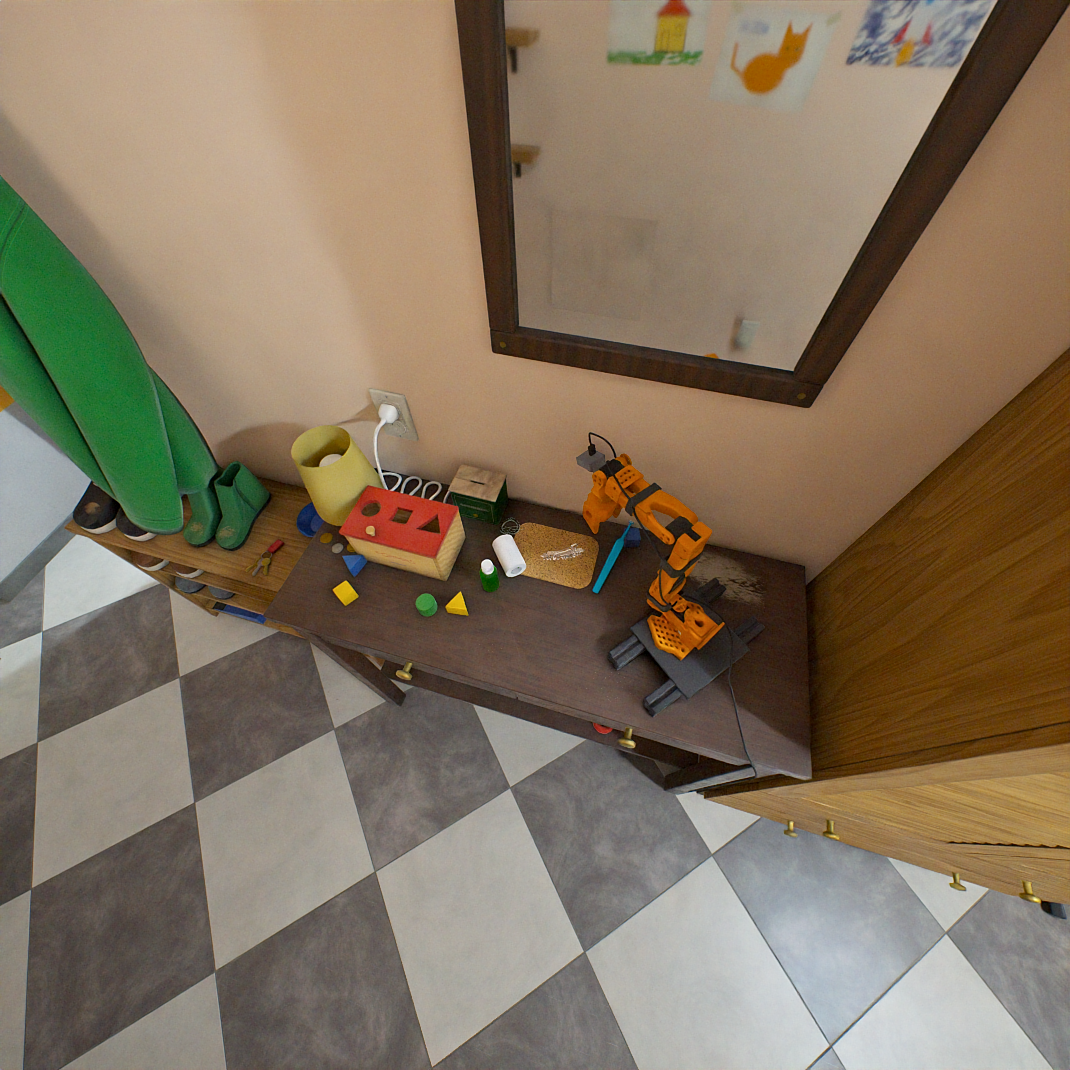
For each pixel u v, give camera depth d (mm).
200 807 1391
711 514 891
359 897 1271
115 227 726
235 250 698
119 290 842
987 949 1200
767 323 556
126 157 624
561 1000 1156
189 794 1410
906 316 517
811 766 726
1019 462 524
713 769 1006
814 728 822
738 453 748
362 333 763
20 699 1569
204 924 1243
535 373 730
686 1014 1140
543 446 866
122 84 549
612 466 693
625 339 626
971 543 565
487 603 883
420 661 823
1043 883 949
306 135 538
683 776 1226
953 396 576
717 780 1012
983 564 540
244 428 1116
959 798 645
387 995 1164
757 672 806
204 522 1162
